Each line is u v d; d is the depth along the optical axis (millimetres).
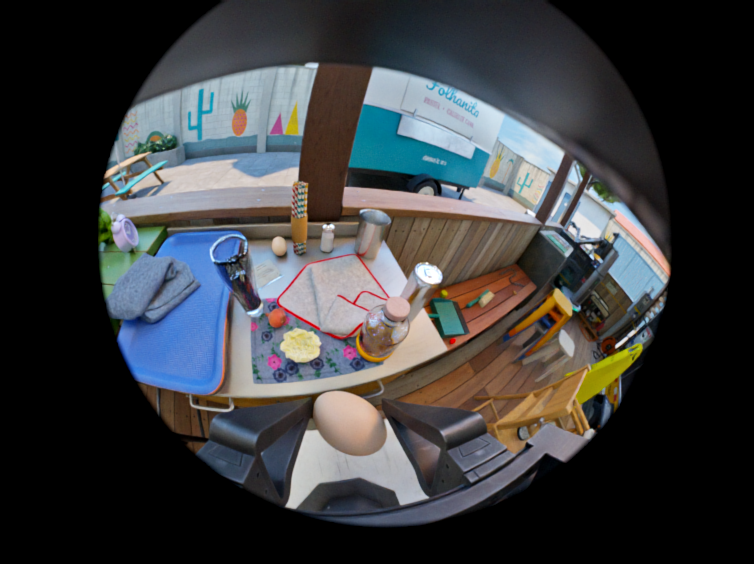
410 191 3010
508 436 301
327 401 78
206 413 321
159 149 1843
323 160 435
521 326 1114
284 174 3148
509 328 1455
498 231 1082
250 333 253
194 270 269
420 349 336
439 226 798
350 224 564
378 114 2060
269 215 453
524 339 1369
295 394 198
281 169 3343
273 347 251
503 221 992
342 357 284
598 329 1381
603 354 1059
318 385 226
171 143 2055
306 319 323
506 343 1317
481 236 1017
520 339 1367
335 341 307
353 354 295
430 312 965
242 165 3157
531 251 1596
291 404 61
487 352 1223
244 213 411
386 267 522
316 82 295
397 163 2682
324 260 475
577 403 234
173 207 288
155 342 104
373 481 129
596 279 1347
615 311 1226
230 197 418
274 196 485
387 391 874
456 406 813
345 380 249
